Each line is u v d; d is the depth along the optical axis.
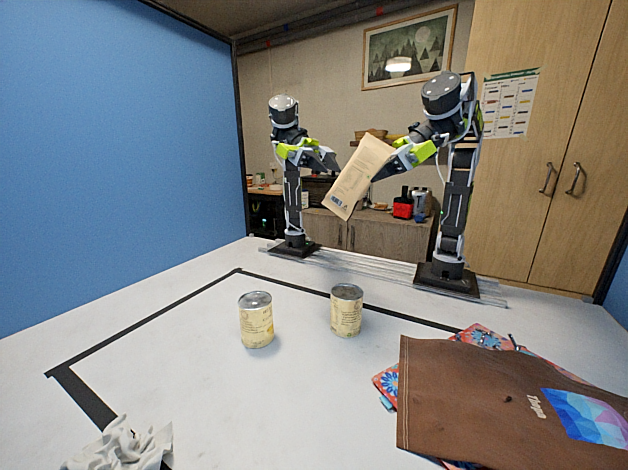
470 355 0.510
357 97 2.047
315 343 0.594
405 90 1.865
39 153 0.635
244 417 0.429
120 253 0.832
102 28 0.709
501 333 0.618
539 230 1.271
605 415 0.370
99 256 0.781
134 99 0.804
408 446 0.378
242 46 2.454
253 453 0.377
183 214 1.017
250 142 2.725
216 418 0.428
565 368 0.516
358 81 2.011
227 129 1.155
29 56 0.597
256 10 2.050
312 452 0.377
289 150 0.532
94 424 0.421
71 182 0.697
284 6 2.000
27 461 0.371
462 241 0.758
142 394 0.473
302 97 2.286
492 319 0.670
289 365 0.533
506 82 1.184
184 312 0.718
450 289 0.769
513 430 0.374
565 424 0.379
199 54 0.980
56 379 0.507
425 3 1.672
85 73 0.691
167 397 0.466
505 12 1.124
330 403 0.451
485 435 0.372
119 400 0.462
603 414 0.371
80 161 0.708
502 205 1.320
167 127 0.910
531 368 0.481
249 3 1.954
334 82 2.107
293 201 0.989
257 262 1.044
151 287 0.857
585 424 0.371
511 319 0.669
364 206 2.028
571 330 0.625
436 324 0.653
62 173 0.678
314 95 2.224
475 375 0.472
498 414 0.398
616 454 0.338
